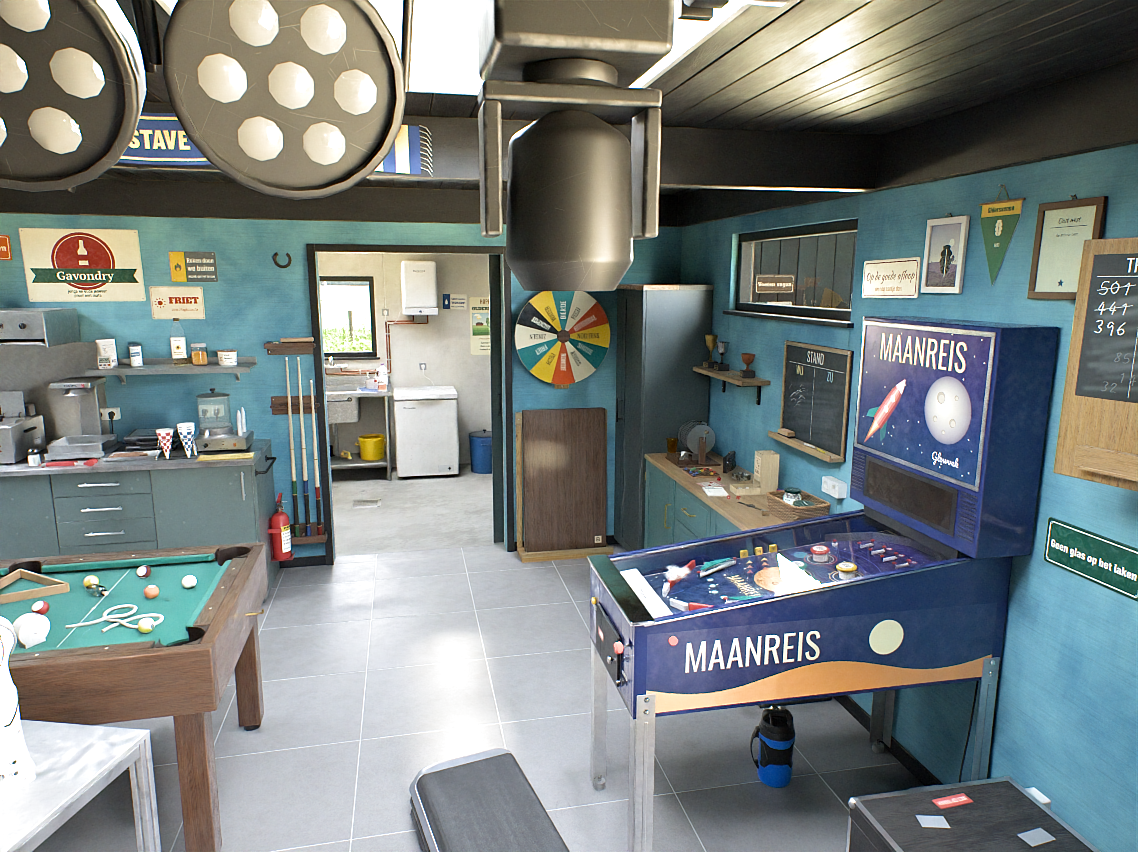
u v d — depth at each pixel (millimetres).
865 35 1824
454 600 4719
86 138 558
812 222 3684
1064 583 2354
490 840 2440
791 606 2393
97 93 543
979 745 2644
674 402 4938
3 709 1880
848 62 2049
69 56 527
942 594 2501
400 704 3577
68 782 1914
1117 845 2226
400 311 7652
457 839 2444
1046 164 2363
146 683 2377
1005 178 2520
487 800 2623
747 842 2718
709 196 4758
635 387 5026
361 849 2683
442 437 7484
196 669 2400
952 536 2506
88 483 4359
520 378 5341
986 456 2355
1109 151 2159
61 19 515
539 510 5404
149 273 4744
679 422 4971
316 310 4961
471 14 2330
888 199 3112
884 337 2820
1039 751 2479
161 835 2759
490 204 630
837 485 3475
